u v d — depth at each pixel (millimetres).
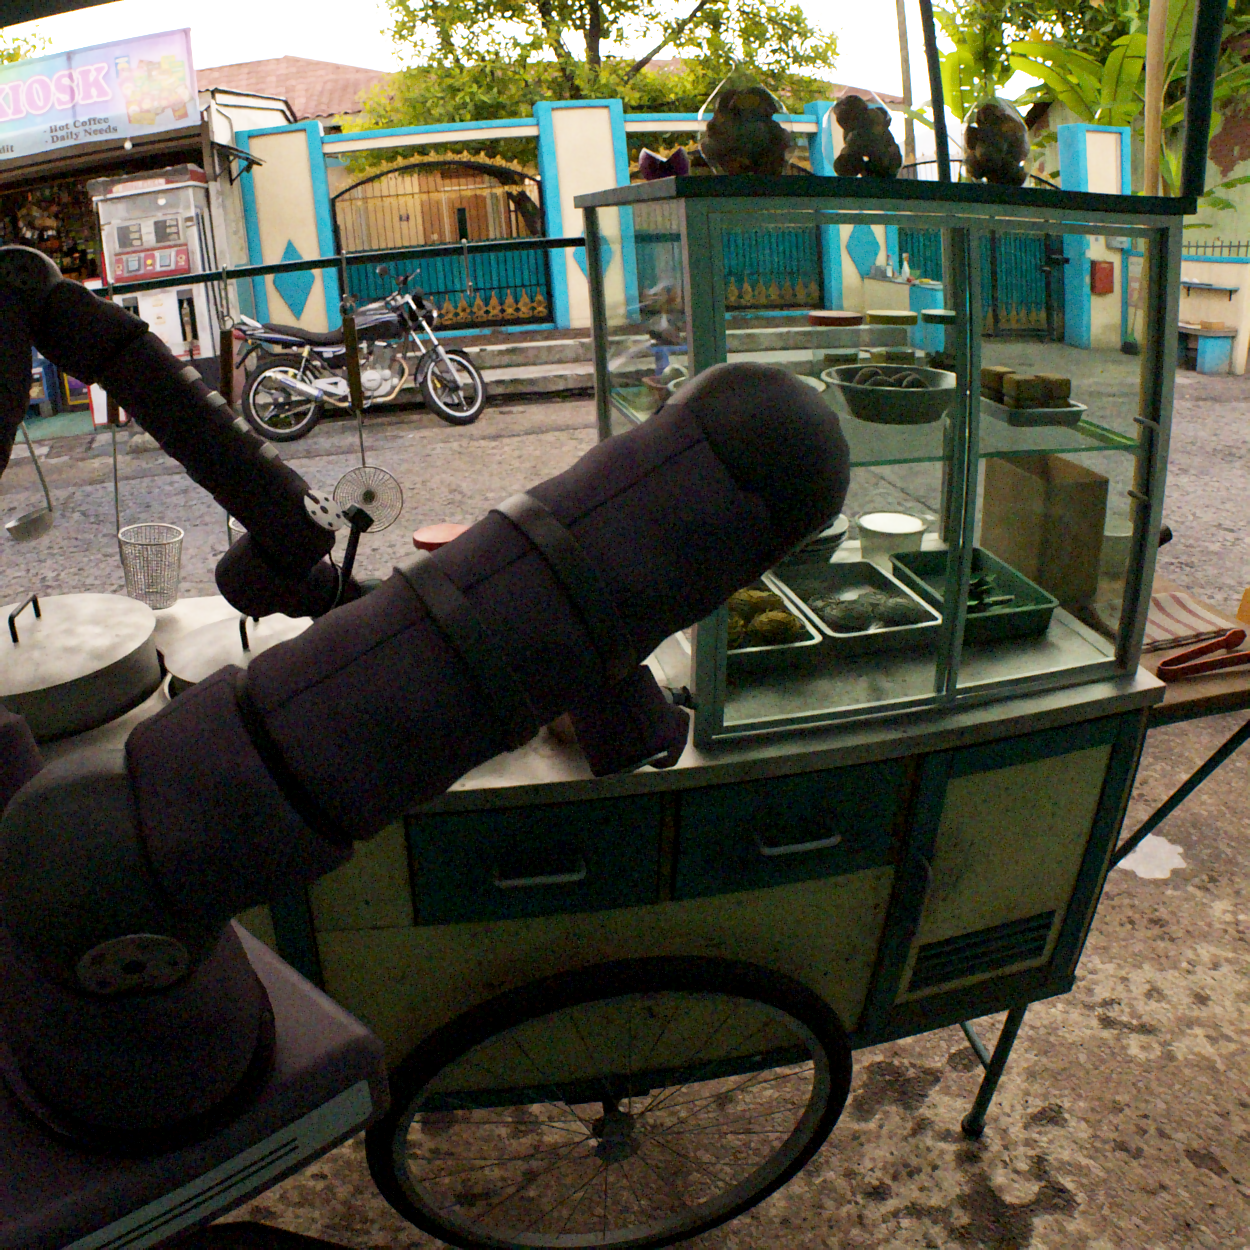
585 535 397
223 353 1431
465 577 399
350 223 14419
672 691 932
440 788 404
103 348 869
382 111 9316
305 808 385
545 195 8947
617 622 396
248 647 1256
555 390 7874
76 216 9844
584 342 8335
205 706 399
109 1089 422
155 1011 408
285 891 395
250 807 376
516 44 9638
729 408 411
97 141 7875
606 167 8778
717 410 413
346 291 1430
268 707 388
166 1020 414
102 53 7087
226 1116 473
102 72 7135
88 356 868
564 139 8715
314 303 9310
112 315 878
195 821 379
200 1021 434
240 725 388
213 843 378
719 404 414
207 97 7752
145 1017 407
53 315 855
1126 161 8204
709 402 418
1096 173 8329
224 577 949
